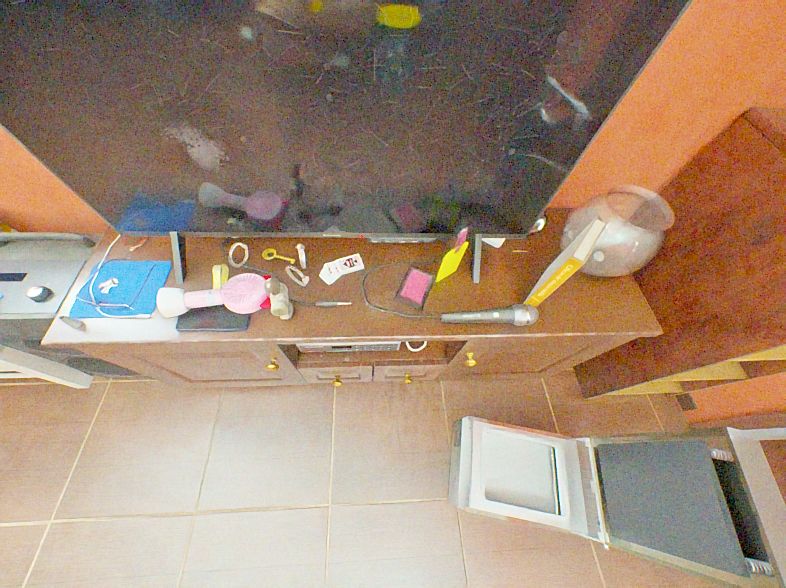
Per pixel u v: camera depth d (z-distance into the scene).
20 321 0.669
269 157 0.509
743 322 0.666
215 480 0.958
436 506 0.957
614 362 1.014
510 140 0.500
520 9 0.352
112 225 0.634
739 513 0.542
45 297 0.689
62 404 1.044
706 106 0.662
